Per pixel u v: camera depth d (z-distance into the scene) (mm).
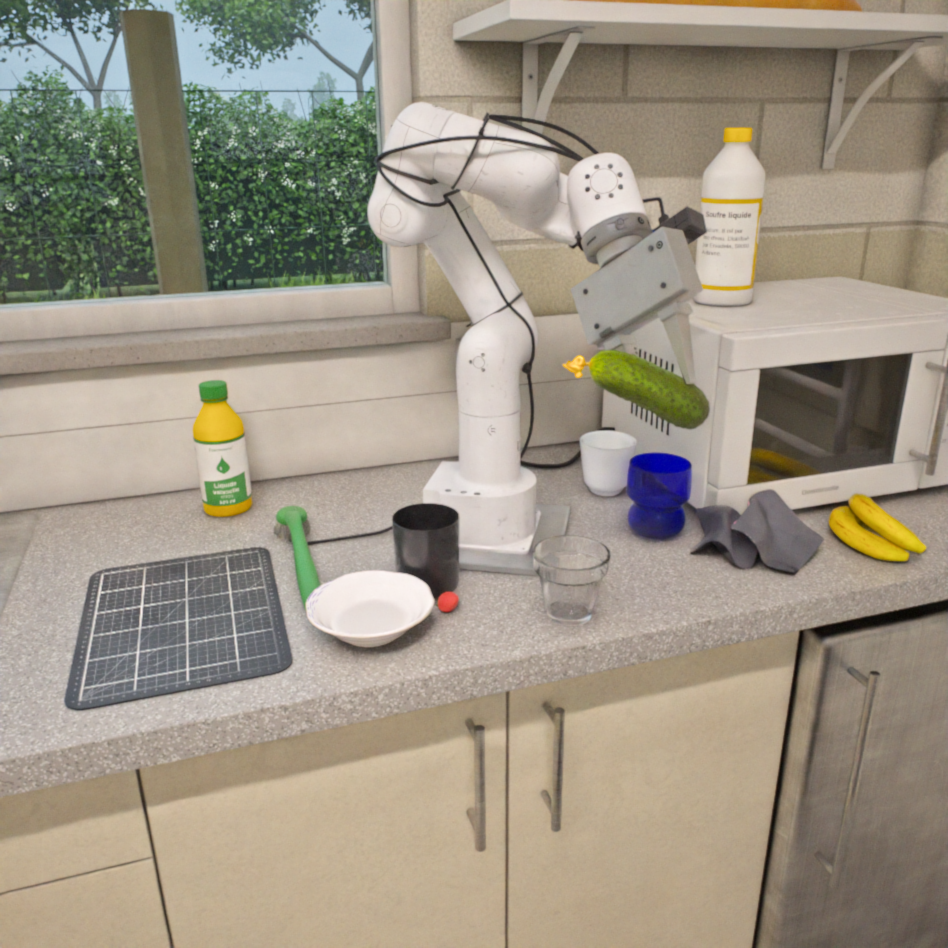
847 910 1231
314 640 919
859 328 1115
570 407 1475
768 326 1116
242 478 1215
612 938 1151
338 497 1285
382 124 1285
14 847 824
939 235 1534
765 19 1101
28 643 920
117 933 897
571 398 1470
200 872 902
